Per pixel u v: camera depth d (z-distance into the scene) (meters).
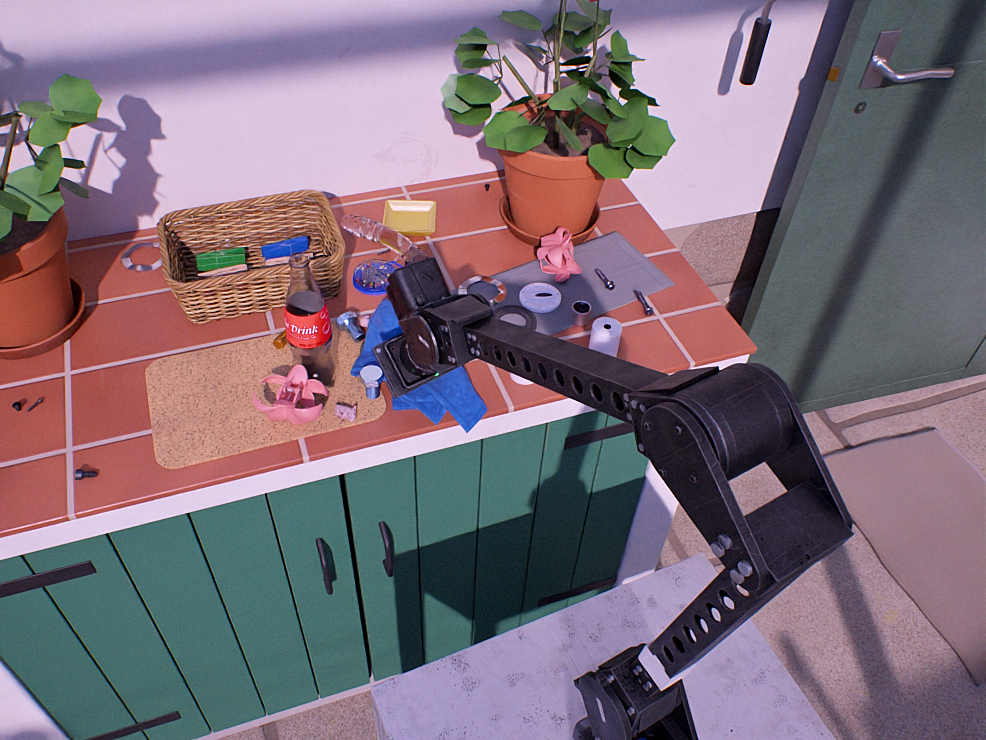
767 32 1.388
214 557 1.195
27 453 1.055
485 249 1.373
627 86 1.314
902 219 1.818
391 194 1.469
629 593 1.080
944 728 1.706
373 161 1.438
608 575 1.677
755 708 0.983
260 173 1.382
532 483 1.342
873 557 1.979
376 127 1.395
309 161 1.397
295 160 1.387
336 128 1.371
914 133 1.644
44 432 1.079
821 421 2.267
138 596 1.201
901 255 1.907
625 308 1.286
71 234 1.345
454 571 1.456
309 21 1.236
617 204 1.474
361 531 1.274
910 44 1.485
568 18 1.327
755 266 1.997
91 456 1.056
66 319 1.189
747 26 1.503
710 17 1.464
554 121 1.256
